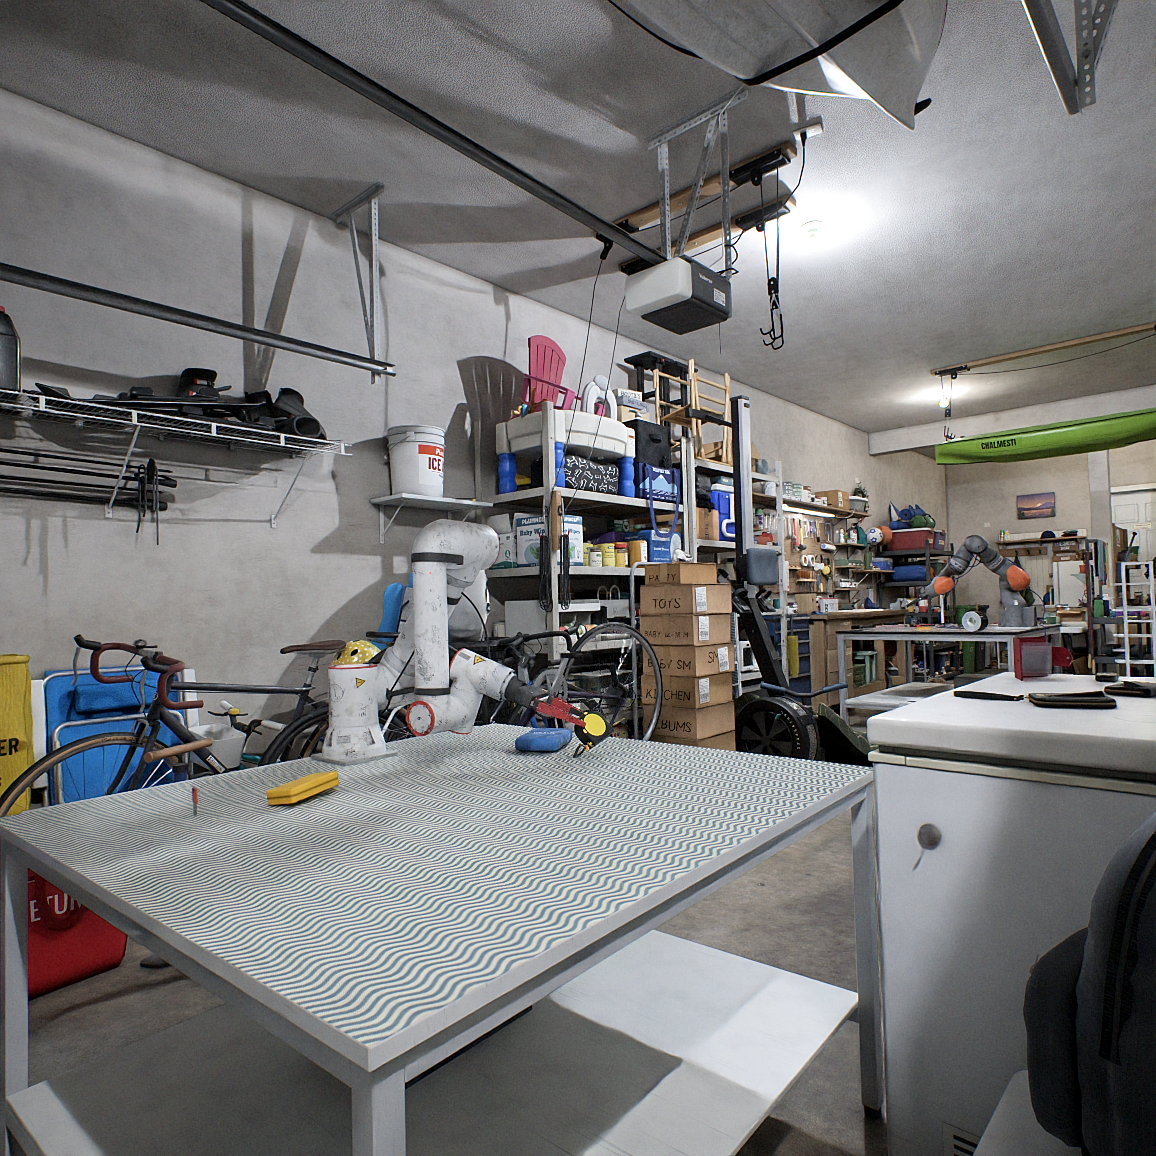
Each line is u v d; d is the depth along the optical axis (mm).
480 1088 1305
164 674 2431
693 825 1204
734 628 5287
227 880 1010
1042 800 1051
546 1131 1195
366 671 1797
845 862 3024
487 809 1330
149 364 3225
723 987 1625
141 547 3173
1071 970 820
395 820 1276
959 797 1122
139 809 1393
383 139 3243
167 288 3291
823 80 2418
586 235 4129
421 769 1675
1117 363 6705
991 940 1093
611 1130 1193
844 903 2619
